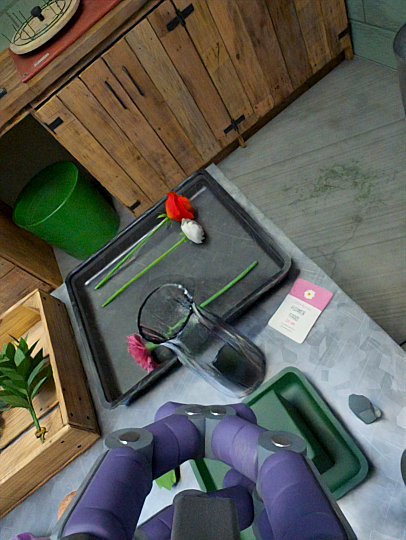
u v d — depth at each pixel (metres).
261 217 0.683
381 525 0.410
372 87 1.977
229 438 0.183
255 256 0.642
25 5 1.886
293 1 1.795
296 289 0.577
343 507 0.430
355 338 0.510
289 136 2.069
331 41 1.999
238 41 1.785
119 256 0.792
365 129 1.861
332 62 2.149
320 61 2.040
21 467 0.555
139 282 0.732
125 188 1.981
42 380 0.628
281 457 0.157
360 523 0.417
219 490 0.214
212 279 0.658
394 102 1.865
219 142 2.063
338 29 1.976
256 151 2.126
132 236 0.782
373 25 1.895
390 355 0.482
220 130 2.021
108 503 0.129
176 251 0.729
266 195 1.932
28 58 1.664
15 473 0.556
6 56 1.865
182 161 2.032
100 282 0.770
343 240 1.616
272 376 0.533
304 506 0.129
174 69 1.731
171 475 0.513
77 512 0.125
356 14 1.941
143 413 0.594
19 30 1.746
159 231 0.779
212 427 0.193
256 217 0.689
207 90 1.858
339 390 0.488
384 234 1.549
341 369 0.499
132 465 0.152
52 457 0.574
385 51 1.937
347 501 0.431
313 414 0.483
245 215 0.648
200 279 0.669
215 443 0.188
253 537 0.450
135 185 1.996
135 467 0.152
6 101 1.565
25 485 0.587
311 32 1.920
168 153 1.968
